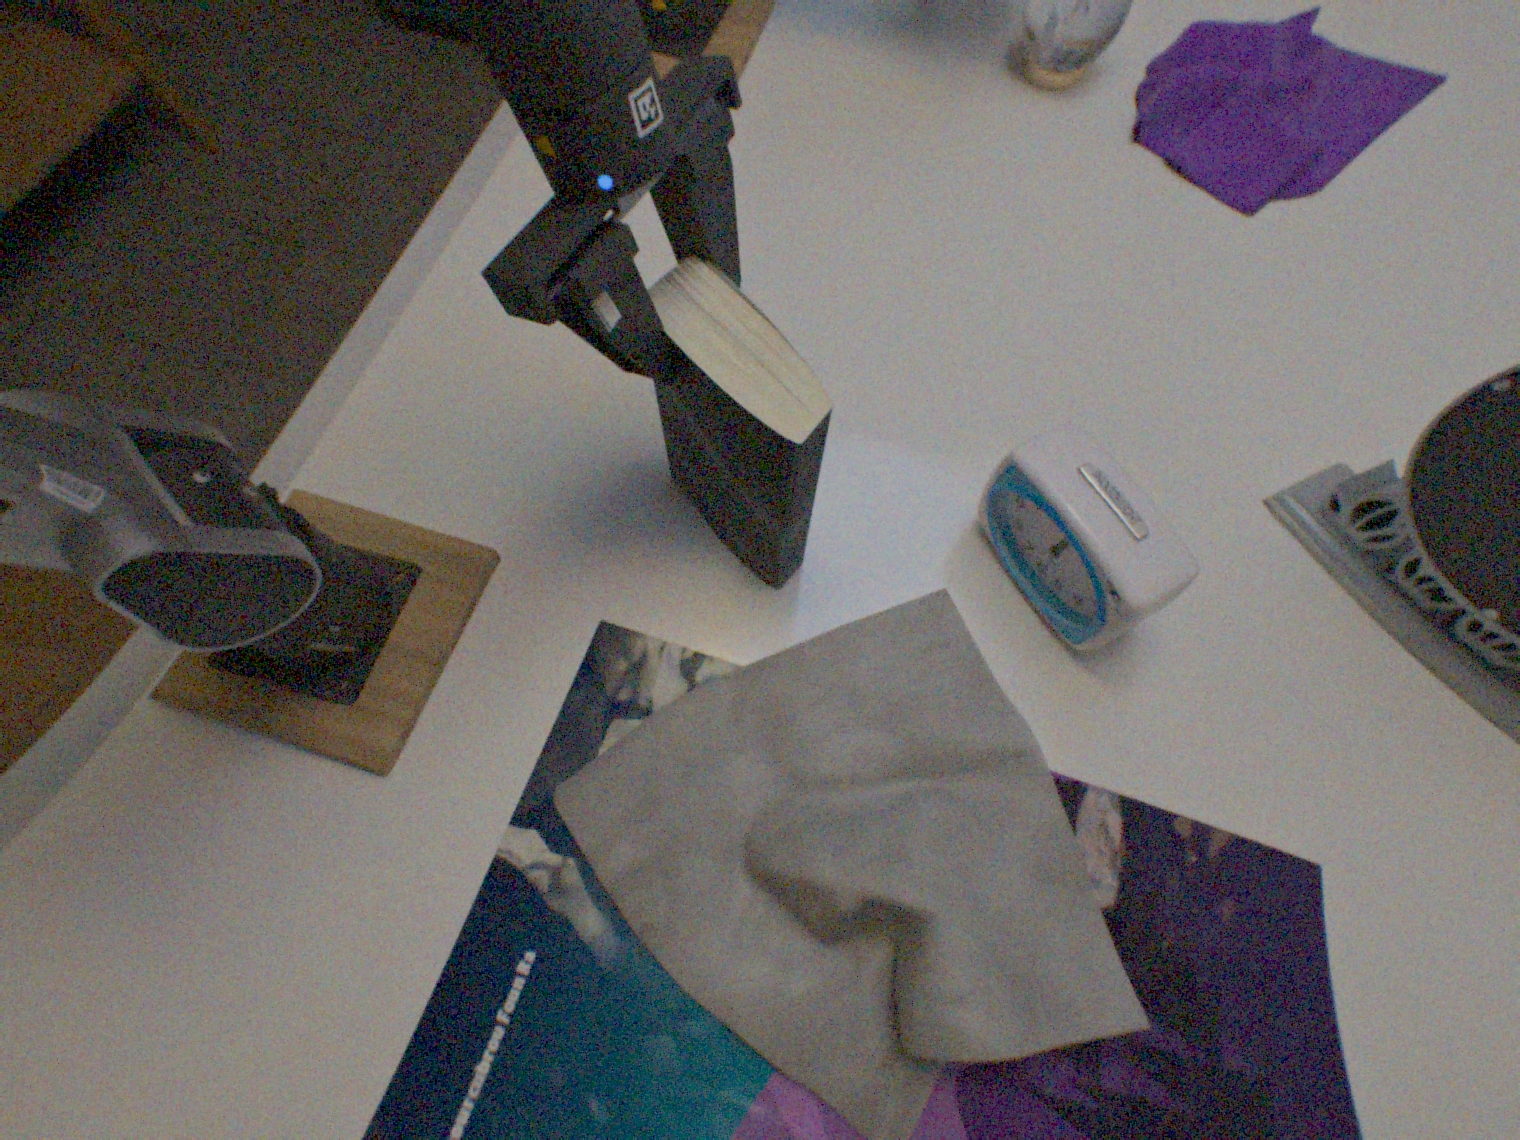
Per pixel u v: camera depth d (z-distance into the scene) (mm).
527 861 436
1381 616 490
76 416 331
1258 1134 393
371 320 593
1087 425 552
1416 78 676
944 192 644
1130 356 577
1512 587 431
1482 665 468
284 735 452
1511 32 687
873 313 594
